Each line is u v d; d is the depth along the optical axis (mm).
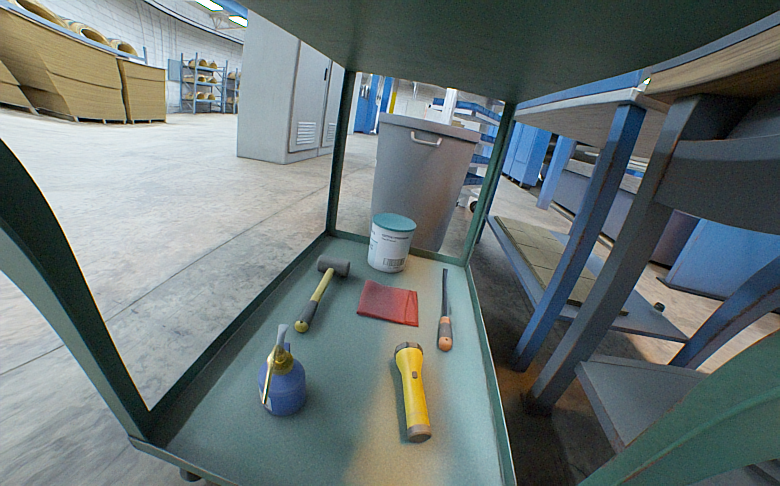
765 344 138
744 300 638
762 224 265
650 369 590
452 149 1221
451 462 403
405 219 993
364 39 484
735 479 374
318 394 483
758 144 284
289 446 379
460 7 276
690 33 198
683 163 368
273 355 340
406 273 976
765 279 614
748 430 128
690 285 1836
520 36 313
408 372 523
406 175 1279
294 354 557
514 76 519
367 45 525
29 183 175
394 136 1245
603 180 573
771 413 121
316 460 369
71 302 211
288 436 394
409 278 948
